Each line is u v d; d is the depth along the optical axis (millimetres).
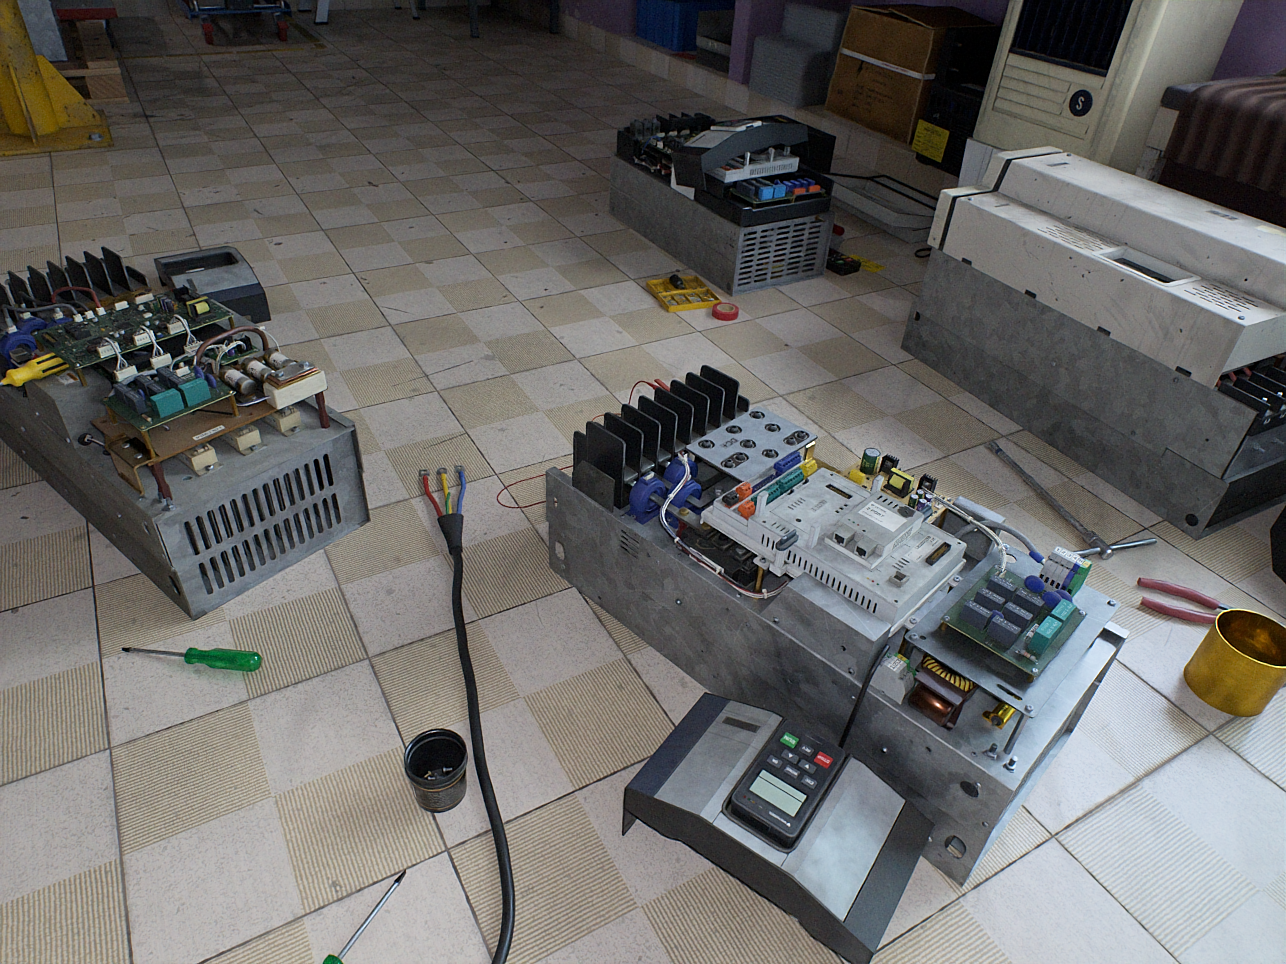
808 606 918
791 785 868
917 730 872
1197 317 1330
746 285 2109
